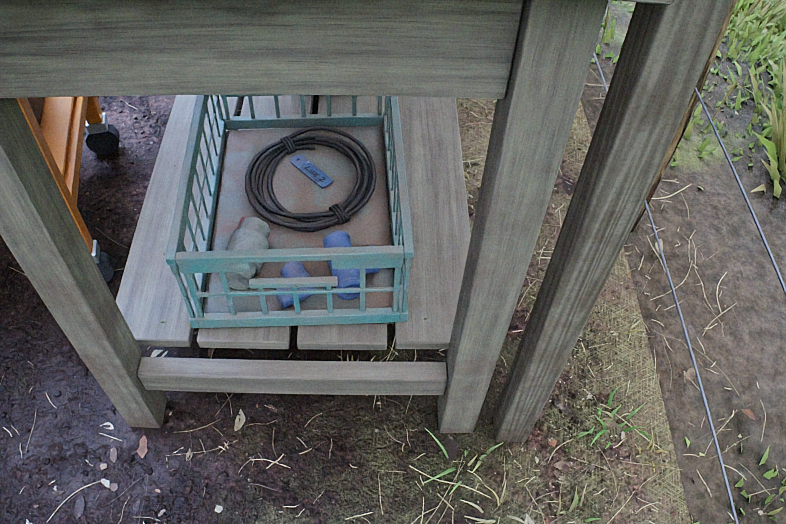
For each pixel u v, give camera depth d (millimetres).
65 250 686
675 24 443
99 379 892
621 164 553
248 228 964
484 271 700
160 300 958
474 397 937
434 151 1166
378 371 925
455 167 1144
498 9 474
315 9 473
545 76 502
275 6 470
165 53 499
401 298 934
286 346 932
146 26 479
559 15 459
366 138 1160
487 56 507
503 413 971
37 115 1113
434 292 984
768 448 1022
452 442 1028
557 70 498
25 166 594
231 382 922
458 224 1066
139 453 995
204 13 473
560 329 761
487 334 801
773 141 1500
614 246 641
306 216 1027
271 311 914
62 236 678
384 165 1122
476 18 480
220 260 801
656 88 488
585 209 611
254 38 492
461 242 1043
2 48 488
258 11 473
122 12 469
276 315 910
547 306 741
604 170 561
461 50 503
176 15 473
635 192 580
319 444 1020
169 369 913
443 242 1042
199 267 812
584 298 712
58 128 1120
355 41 496
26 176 597
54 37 483
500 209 623
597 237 630
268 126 1167
